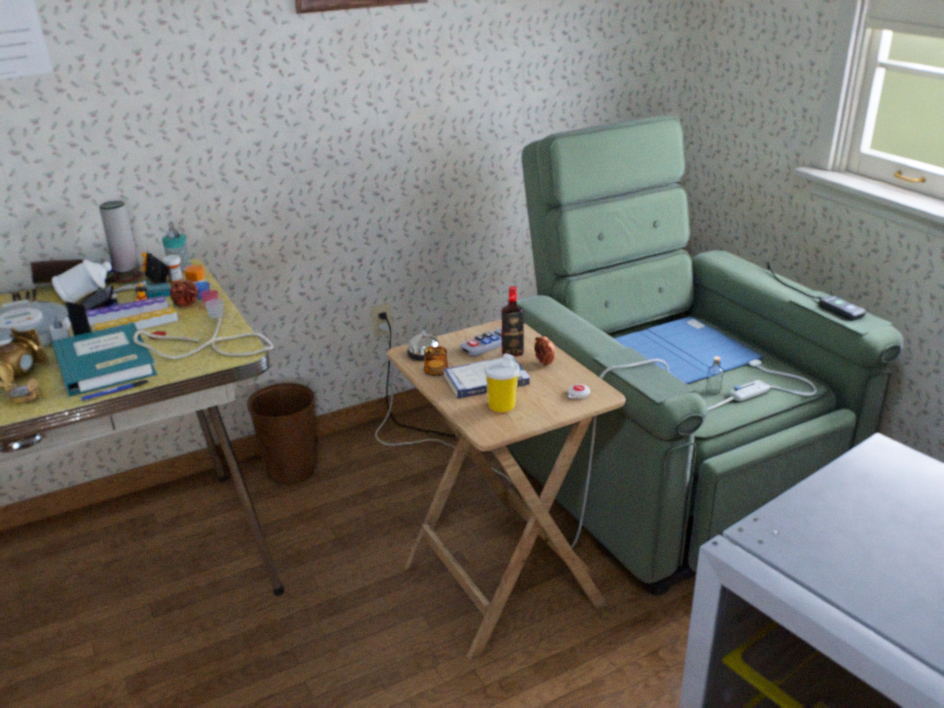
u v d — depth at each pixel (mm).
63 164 2310
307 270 2775
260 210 2619
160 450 2789
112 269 2445
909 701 1027
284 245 2702
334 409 3043
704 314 2770
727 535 1257
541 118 2956
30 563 2509
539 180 2475
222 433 2153
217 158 2495
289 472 2783
